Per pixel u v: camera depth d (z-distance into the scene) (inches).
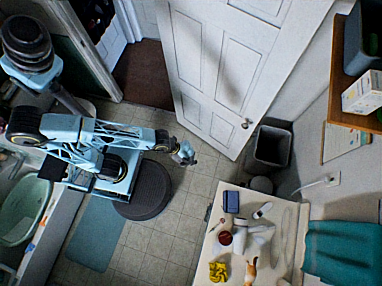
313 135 55.20
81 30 66.36
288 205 50.66
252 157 71.26
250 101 48.18
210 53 44.11
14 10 61.35
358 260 25.52
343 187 37.48
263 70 38.18
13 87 68.43
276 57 34.12
